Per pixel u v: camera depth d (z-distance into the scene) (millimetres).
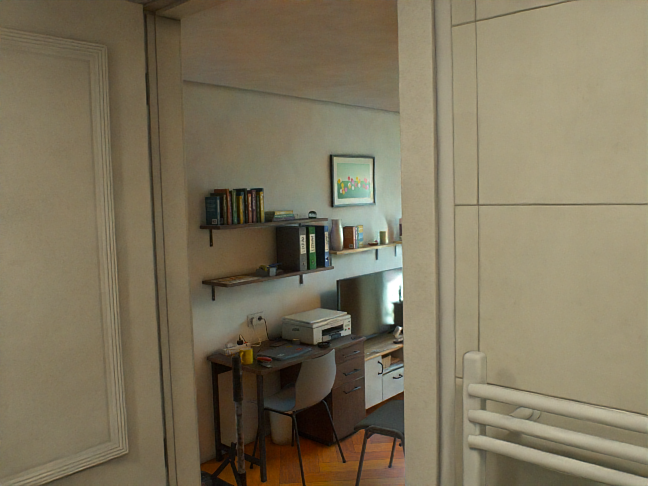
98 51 1458
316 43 2939
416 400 1067
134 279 1573
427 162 1015
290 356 3864
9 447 1332
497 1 916
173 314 1711
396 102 4976
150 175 1653
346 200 5042
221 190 3895
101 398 1505
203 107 3904
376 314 5077
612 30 806
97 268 1488
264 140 4326
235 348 4027
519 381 939
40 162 1370
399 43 1035
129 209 1555
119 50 1517
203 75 3640
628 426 751
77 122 1435
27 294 1357
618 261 825
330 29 2691
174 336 1715
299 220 4312
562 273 881
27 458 1363
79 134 1440
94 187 1476
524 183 910
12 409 1336
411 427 1079
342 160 4986
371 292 5013
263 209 4103
